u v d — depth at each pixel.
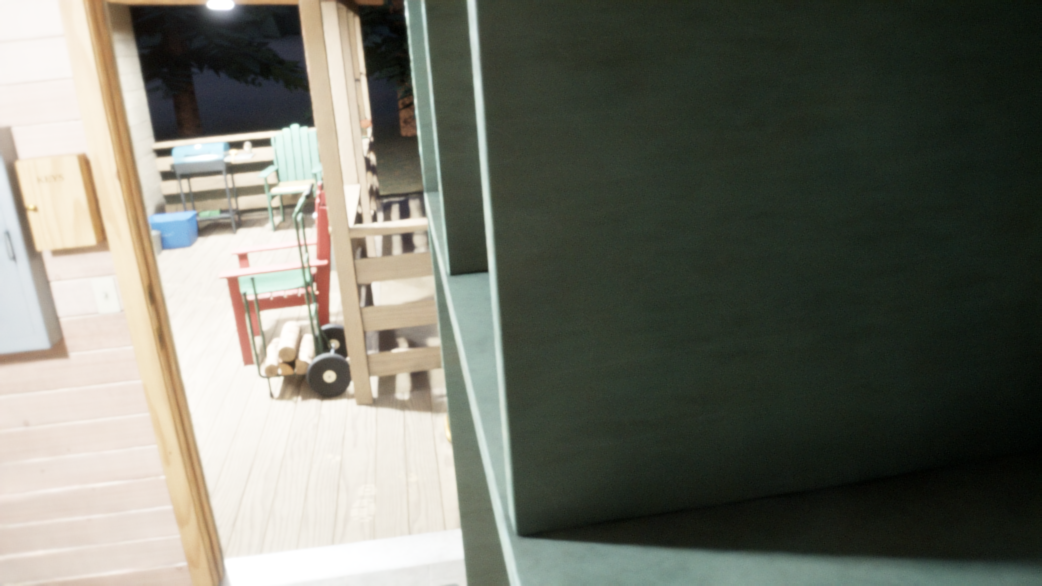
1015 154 0.317
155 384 2.533
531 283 0.303
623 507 0.340
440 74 0.652
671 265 0.309
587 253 0.302
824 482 0.353
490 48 0.274
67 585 2.725
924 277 0.328
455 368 1.169
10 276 2.277
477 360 0.522
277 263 7.032
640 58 0.283
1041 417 0.361
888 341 0.335
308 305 4.241
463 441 1.208
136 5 12.447
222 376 4.688
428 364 4.217
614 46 0.280
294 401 4.296
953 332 0.339
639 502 0.341
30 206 2.230
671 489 0.341
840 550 0.313
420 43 1.022
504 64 0.276
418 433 3.859
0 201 2.210
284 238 7.918
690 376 0.325
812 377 0.335
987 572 0.292
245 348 4.773
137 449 2.608
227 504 3.358
